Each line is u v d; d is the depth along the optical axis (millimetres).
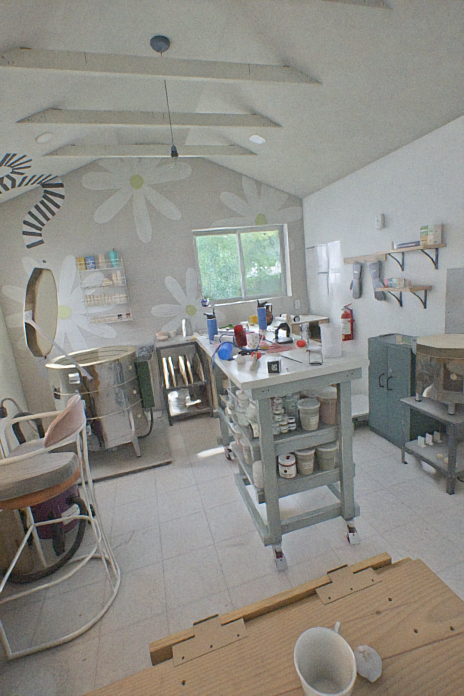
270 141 2959
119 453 2995
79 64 1729
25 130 2316
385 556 855
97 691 631
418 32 1616
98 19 1734
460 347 1965
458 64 1728
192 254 3819
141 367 2914
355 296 3327
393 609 721
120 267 3560
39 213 3312
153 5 1760
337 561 1726
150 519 2179
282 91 2281
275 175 3620
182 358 4013
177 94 2613
